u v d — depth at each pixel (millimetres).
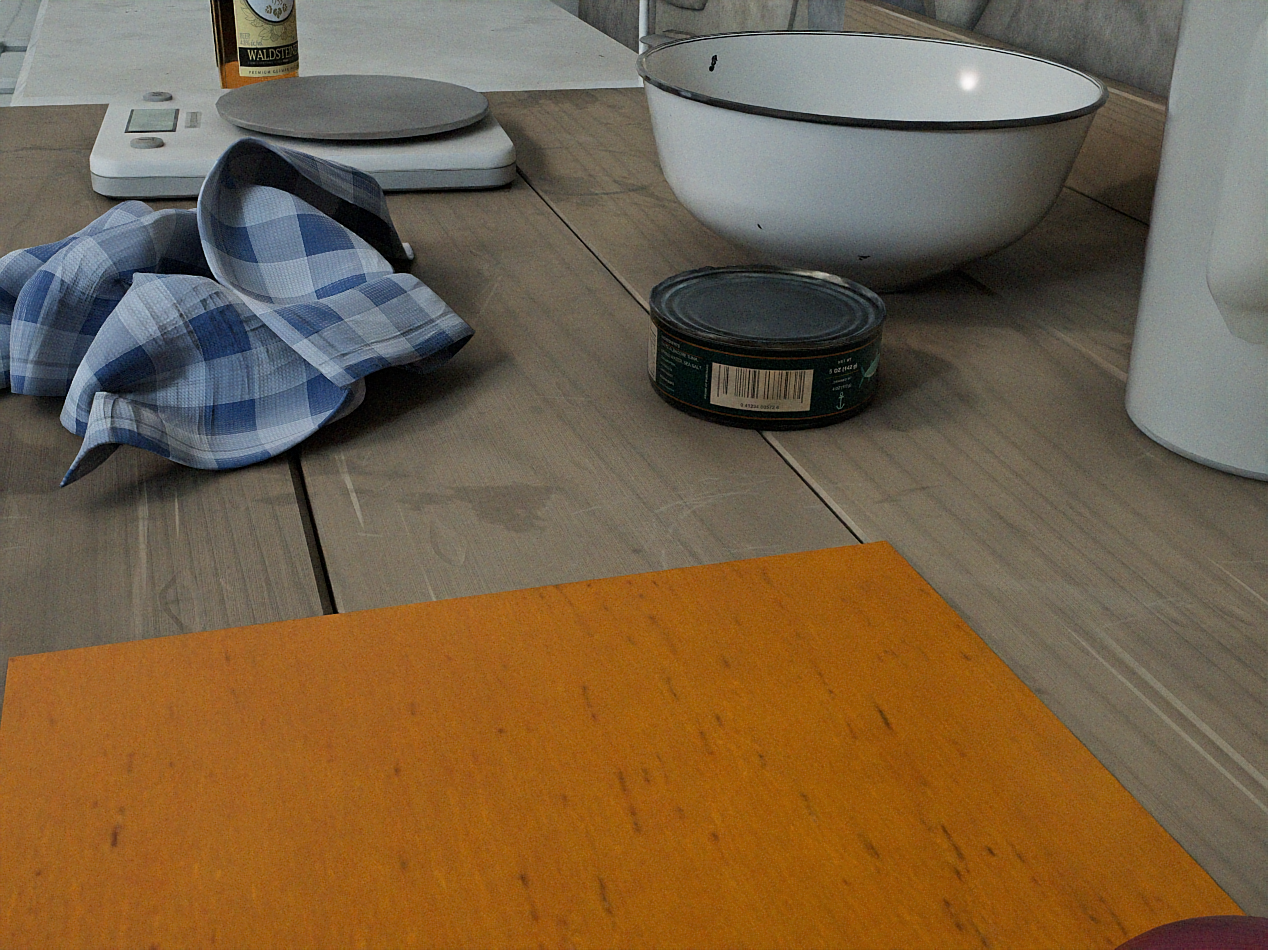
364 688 348
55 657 355
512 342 560
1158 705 355
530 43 1346
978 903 289
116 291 492
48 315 478
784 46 711
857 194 556
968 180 556
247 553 406
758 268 553
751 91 709
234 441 466
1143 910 289
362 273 532
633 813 310
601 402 511
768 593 395
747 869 296
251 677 350
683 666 361
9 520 419
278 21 856
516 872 292
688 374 495
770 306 522
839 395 494
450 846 299
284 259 532
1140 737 343
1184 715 352
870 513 442
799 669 362
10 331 495
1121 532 436
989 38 885
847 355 489
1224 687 363
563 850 299
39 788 310
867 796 318
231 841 298
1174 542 432
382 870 291
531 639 370
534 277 631
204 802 308
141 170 704
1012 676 362
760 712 345
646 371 538
